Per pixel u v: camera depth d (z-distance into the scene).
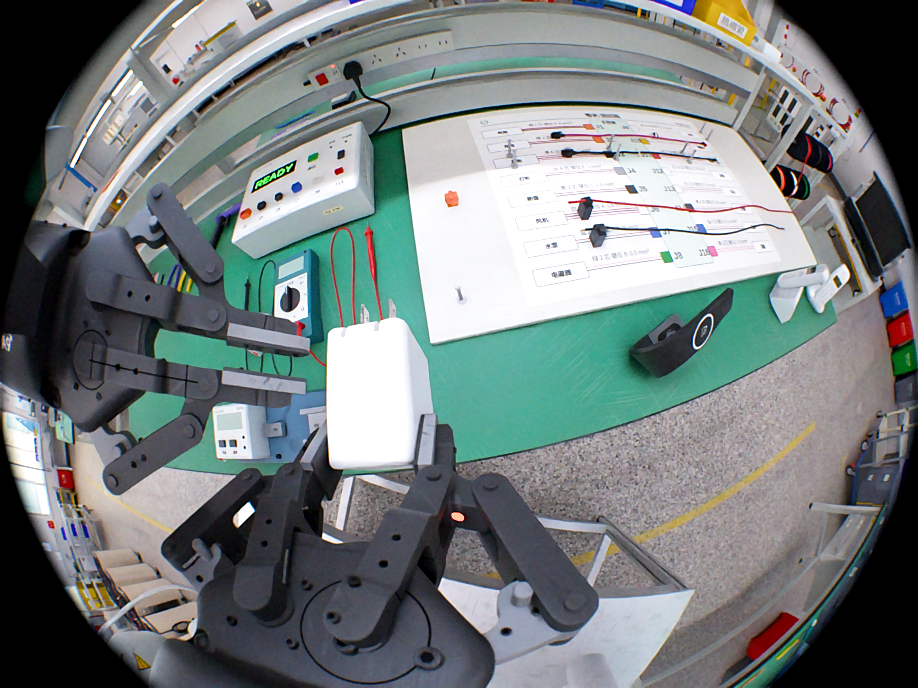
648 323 0.455
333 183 0.495
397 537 0.068
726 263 0.443
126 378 0.056
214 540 0.063
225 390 0.093
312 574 0.057
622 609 0.373
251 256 0.578
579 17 0.327
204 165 0.507
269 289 0.574
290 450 0.460
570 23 0.348
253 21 2.253
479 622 0.411
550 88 0.558
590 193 0.516
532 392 0.455
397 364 0.125
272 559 0.054
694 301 0.451
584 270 0.477
